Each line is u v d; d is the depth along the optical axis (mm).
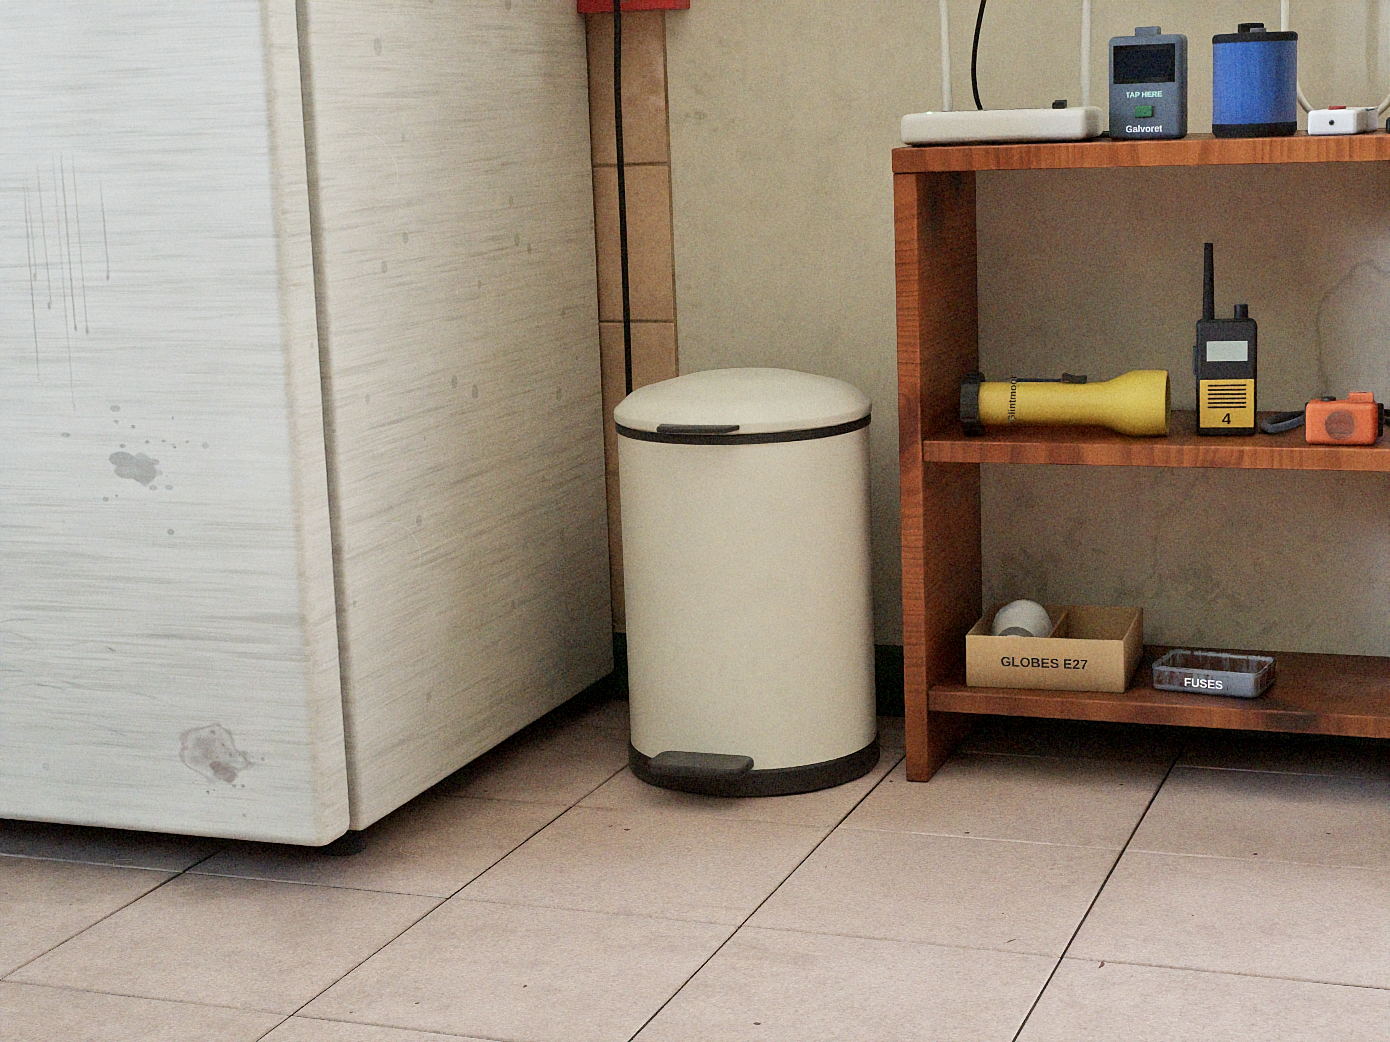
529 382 2319
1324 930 1807
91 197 1928
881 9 2339
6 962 1846
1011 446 2138
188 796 2003
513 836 2112
